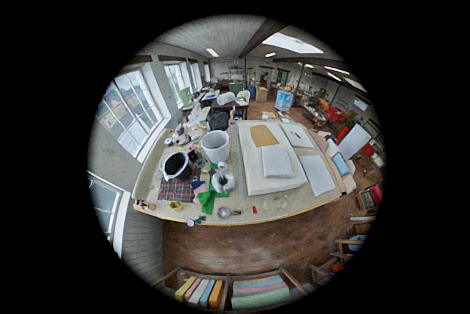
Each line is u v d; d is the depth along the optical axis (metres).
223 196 0.883
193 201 0.848
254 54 3.408
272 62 4.289
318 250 0.913
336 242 0.871
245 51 2.196
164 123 1.707
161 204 0.801
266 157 0.865
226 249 1.169
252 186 0.756
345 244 0.749
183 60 1.618
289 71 4.699
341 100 3.837
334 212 1.286
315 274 0.547
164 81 1.254
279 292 0.377
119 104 0.561
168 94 1.548
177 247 1.099
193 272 0.785
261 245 1.191
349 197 1.379
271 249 1.127
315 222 1.276
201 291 0.448
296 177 0.780
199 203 0.828
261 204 0.830
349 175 0.848
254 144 1.017
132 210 0.728
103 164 0.386
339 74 1.541
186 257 1.009
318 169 1.003
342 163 0.842
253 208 0.810
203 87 4.058
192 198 0.866
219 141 1.141
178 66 1.779
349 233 0.858
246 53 2.510
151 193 0.862
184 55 1.545
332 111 2.678
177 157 0.968
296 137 1.337
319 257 0.814
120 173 0.638
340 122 2.763
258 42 1.136
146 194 0.833
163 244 1.075
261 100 4.256
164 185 0.935
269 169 0.788
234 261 1.035
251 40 1.265
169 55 0.994
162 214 0.737
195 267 0.912
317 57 1.238
